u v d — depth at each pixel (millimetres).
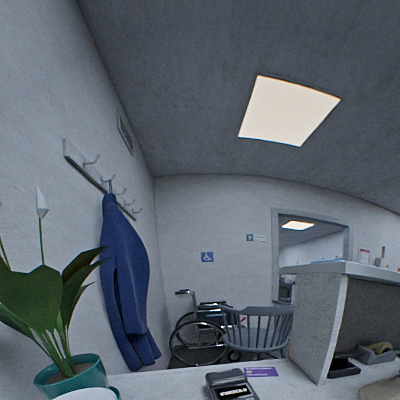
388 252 1986
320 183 1318
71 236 386
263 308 1008
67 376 271
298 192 1455
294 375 447
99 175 385
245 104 363
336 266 262
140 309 770
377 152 592
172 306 2122
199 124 523
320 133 545
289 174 1216
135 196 853
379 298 445
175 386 423
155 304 1576
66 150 195
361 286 417
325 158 837
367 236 1833
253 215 1615
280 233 3995
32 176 162
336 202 1535
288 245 5574
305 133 568
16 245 208
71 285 202
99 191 449
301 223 2995
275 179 1341
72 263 174
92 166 324
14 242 200
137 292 738
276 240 1813
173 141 675
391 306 466
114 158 448
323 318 340
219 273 1983
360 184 1146
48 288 164
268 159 970
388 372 427
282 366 493
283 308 1034
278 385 410
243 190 1413
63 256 375
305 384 407
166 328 2012
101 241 538
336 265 261
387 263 1997
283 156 901
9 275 106
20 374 260
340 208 1587
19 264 232
